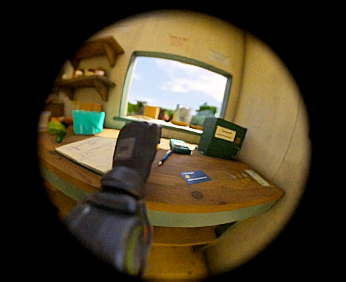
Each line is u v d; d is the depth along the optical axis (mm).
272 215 202
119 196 76
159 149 382
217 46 430
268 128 325
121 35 359
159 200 139
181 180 210
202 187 196
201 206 143
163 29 373
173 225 171
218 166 338
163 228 385
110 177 81
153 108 1021
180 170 255
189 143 641
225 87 609
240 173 306
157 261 383
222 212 164
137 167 112
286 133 227
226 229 326
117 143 138
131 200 76
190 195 165
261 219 242
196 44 431
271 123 307
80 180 117
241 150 510
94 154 203
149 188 161
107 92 507
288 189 179
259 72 343
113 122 596
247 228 287
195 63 512
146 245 52
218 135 409
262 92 350
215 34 387
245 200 160
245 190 199
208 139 449
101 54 386
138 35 379
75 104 509
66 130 321
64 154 149
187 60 497
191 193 171
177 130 631
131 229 50
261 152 356
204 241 329
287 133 222
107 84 459
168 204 135
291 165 191
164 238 330
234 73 506
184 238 344
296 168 168
